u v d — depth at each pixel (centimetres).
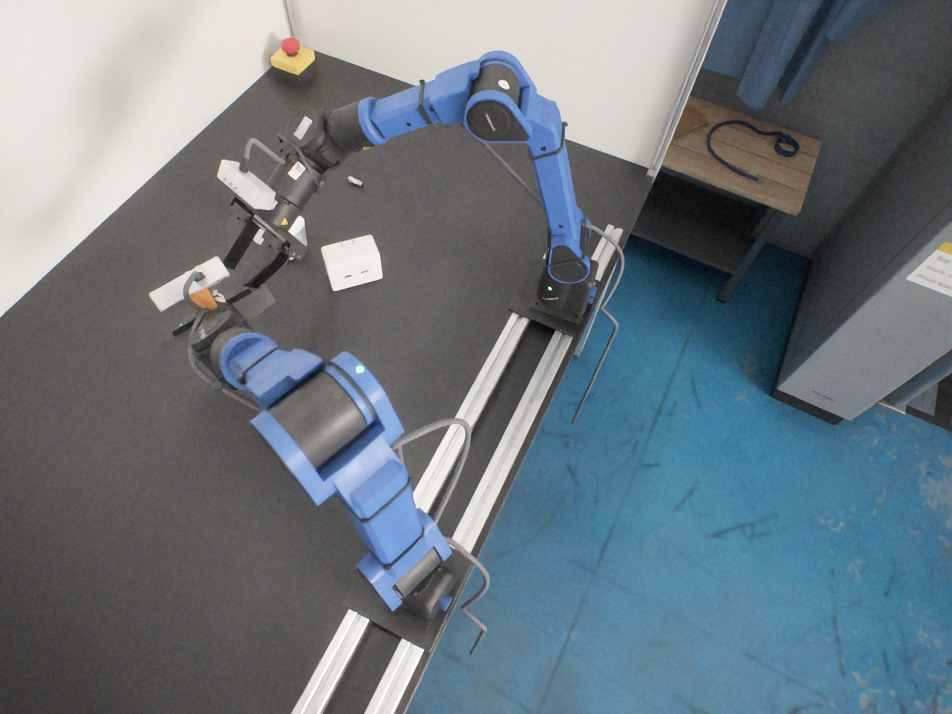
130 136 111.0
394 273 109.7
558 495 163.3
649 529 159.6
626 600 150.4
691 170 165.9
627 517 161.0
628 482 165.9
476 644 94.0
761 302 199.0
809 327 170.4
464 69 71.3
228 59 125.3
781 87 162.0
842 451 173.2
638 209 120.3
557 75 119.0
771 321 195.3
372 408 47.6
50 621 78.7
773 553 157.7
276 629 79.4
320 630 79.6
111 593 80.7
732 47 159.8
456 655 142.6
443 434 94.3
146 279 106.8
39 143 95.8
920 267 125.0
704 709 139.0
